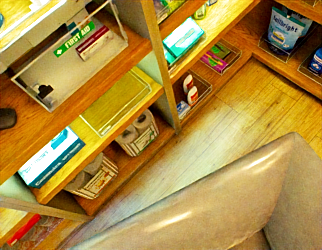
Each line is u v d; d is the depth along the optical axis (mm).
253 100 1532
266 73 1589
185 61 1069
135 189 1427
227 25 1110
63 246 1364
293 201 671
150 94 1032
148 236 660
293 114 1466
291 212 674
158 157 1479
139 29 809
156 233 661
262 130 1455
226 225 682
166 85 1045
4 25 539
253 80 1583
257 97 1536
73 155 981
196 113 1551
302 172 664
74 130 1031
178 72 1058
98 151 996
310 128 1422
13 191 839
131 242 658
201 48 1083
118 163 1396
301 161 670
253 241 837
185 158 1455
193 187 676
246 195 674
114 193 1434
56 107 769
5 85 832
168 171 1440
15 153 718
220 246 721
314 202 638
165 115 1368
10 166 713
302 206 654
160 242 667
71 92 775
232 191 670
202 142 1477
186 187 684
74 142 936
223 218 674
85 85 788
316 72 1400
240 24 1639
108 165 1240
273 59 1509
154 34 794
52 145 939
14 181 908
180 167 1439
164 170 1445
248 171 675
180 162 1450
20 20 526
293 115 1464
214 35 1099
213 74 1526
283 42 1413
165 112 1322
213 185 672
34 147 734
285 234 693
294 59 1490
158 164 1463
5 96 815
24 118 773
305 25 1272
